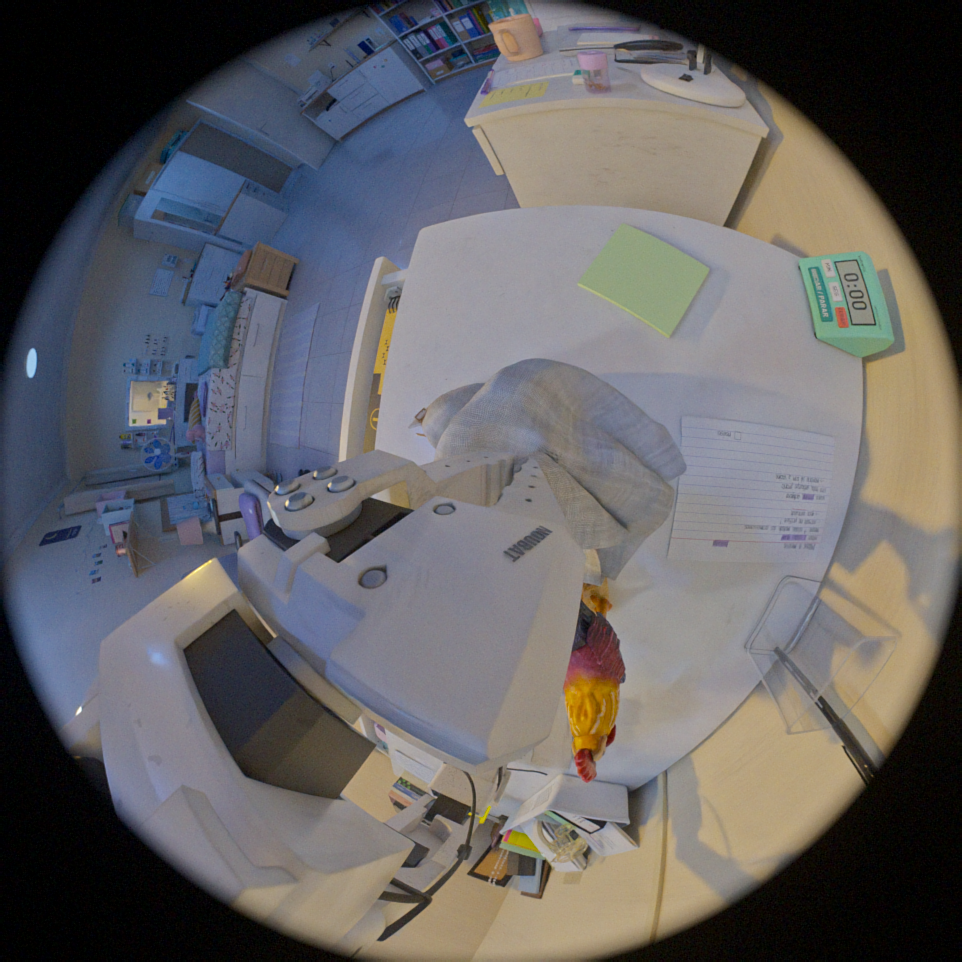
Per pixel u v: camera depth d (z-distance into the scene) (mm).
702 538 137
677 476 141
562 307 157
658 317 127
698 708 138
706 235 94
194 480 1419
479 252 174
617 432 154
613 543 130
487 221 165
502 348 180
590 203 279
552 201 300
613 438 156
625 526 155
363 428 316
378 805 334
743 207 132
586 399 149
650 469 140
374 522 52
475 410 127
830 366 68
